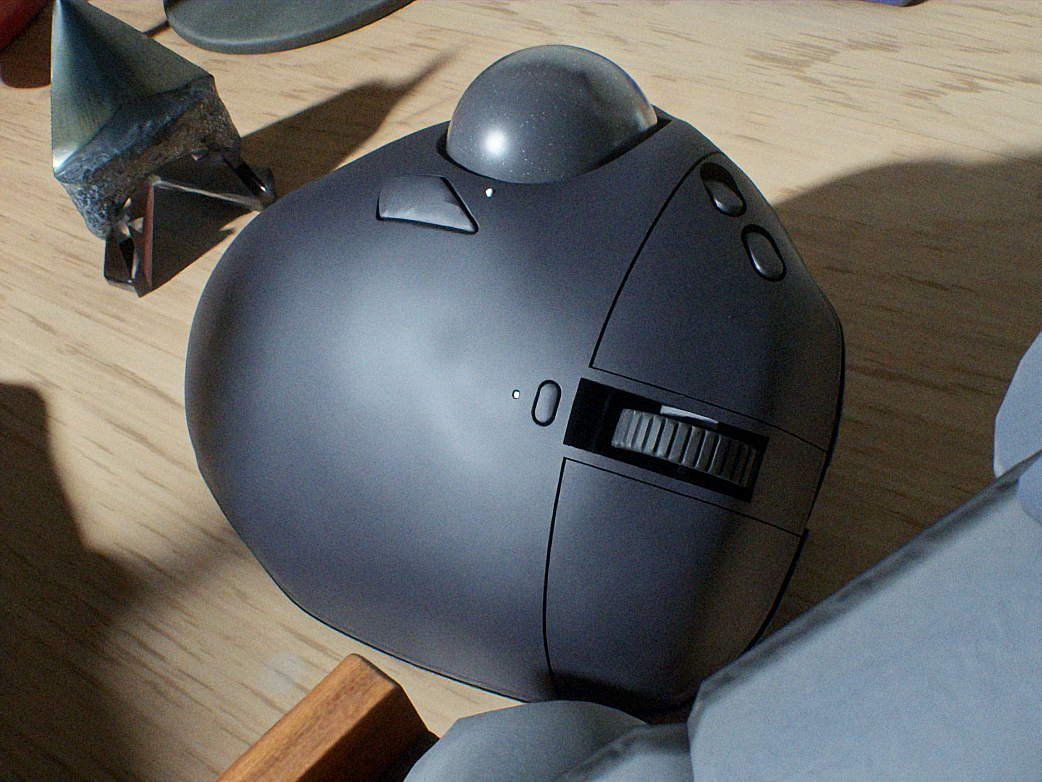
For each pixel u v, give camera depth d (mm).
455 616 249
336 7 414
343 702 223
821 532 271
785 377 236
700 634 238
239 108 404
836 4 367
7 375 359
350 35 413
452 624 251
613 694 244
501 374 240
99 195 355
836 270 310
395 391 249
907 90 340
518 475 238
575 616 237
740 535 234
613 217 242
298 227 272
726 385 233
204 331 293
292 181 377
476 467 241
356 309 255
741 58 362
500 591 242
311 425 261
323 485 261
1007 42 342
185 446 327
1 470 338
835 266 311
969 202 312
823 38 359
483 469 241
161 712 283
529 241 243
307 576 272
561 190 247
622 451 245
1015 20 346
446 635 253
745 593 239
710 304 236
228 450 281
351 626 271
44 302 374
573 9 393
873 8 362
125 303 364
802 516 245
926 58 345
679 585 233
